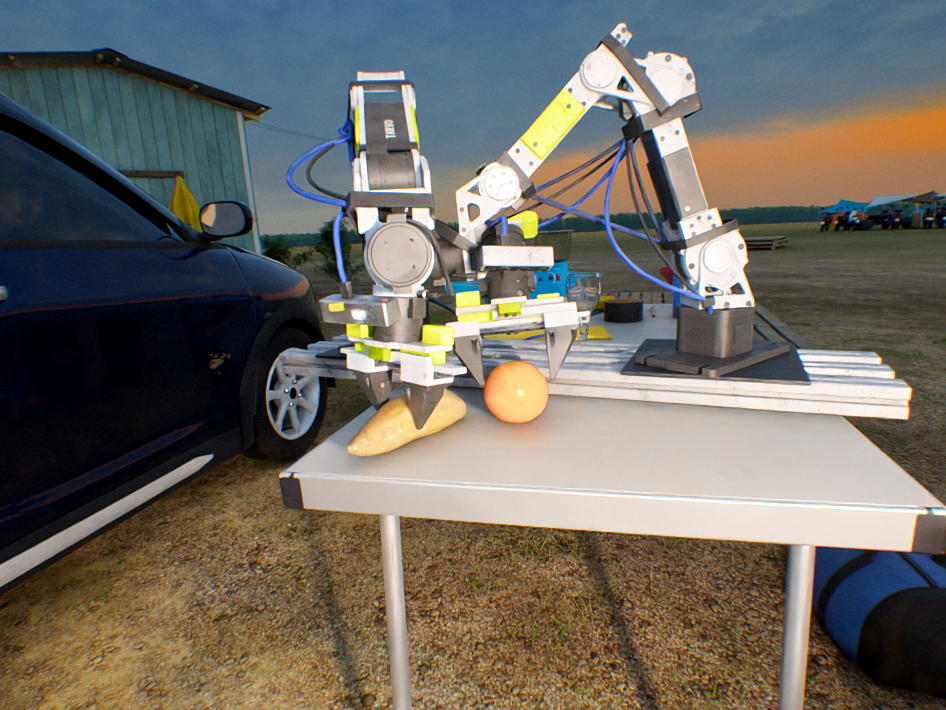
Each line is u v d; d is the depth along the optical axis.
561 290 2.823
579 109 0.678
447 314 6.713
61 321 1.368
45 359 1.340
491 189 0.698
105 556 1.766
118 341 1.545
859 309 5.509
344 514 1.967
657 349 0.803
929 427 2.420
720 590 1.440
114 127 5.879
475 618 1.393
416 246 0.514
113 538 1.877
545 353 0.900
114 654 1.323
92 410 1.482
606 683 1.166
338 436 0.681
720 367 0.685
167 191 6.314
